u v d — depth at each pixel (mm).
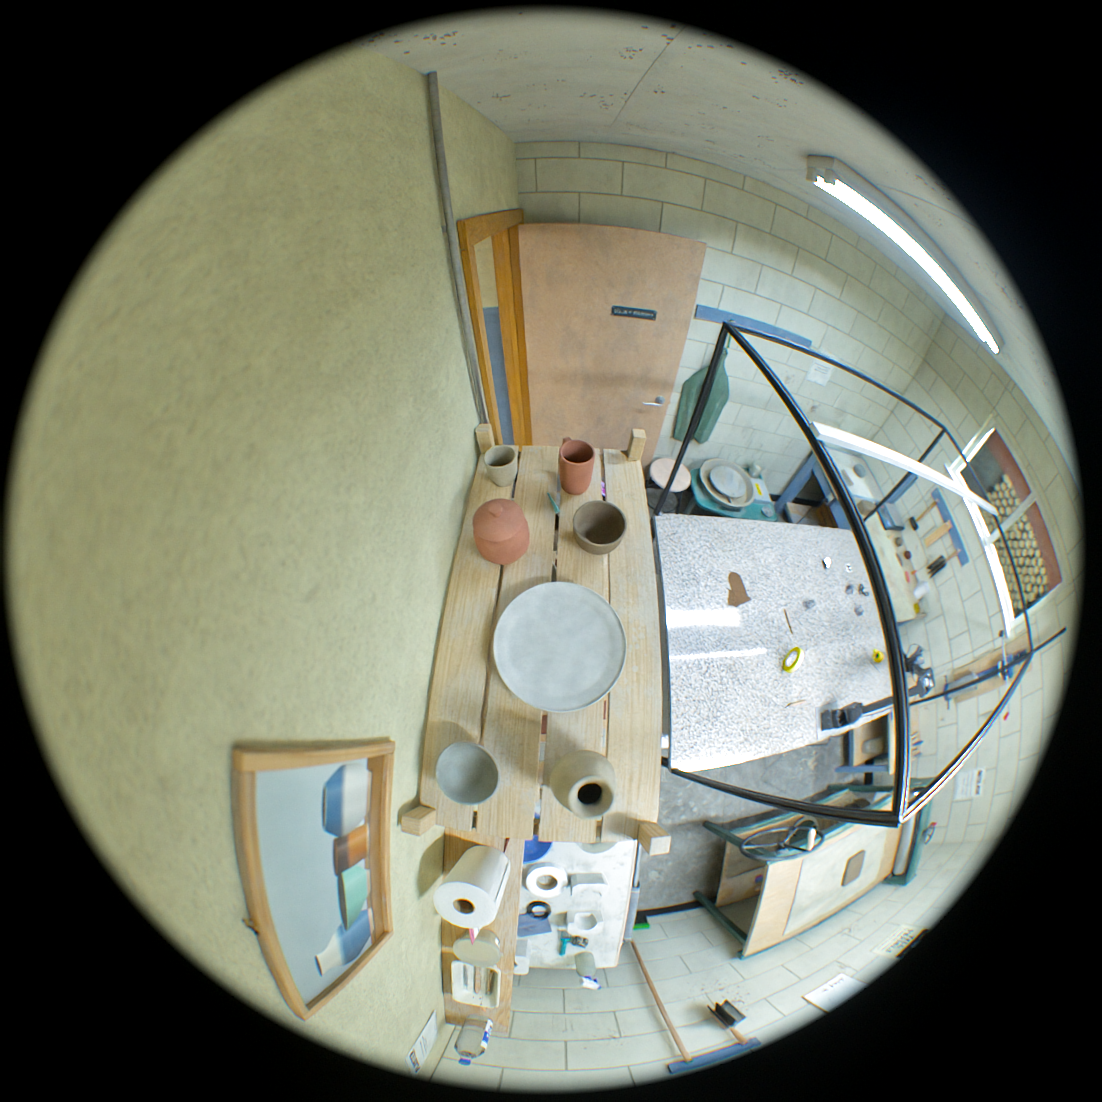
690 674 1174
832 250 699
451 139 258
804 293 1020
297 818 174
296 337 194
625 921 669
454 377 626
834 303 977
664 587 1370
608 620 606
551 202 921
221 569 158
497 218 650
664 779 1609
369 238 232
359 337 288
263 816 135
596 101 216
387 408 387
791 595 1310
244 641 177
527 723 532
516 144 626
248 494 182
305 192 107
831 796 1127
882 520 1490
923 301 536
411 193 259
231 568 168
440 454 604
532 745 511
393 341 364
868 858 469
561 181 813
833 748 1495
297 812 178
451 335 567
